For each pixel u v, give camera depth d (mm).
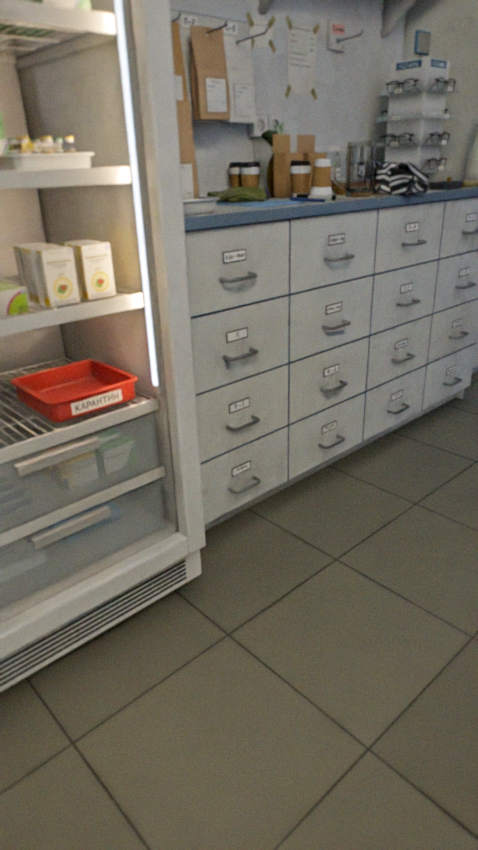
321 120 2171
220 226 1349
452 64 2240
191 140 1322
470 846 920
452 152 2343
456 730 1106
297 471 1873
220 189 1949
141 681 1232
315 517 1778
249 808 984
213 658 1283
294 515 1791
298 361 1711
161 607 1436
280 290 1570
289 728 1120
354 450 2171
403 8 2159
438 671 1234
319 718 1138
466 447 2176
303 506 1836
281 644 1315
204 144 1854
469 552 1601
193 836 945
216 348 1473
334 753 1070
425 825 951
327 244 1646
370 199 1694
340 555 1604
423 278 2047
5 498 1222
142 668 1263
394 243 1866
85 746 1097
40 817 980
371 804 984
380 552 1612
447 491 1895
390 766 1045
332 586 1489
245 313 1507
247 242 1439
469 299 2330
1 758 1080
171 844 935
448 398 2583
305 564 1573
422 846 922
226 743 1095
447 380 2410
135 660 1284
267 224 1467
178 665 1268
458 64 2224
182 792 1012
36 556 1297
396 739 1093
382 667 1248
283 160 1803
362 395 2002
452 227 2079
